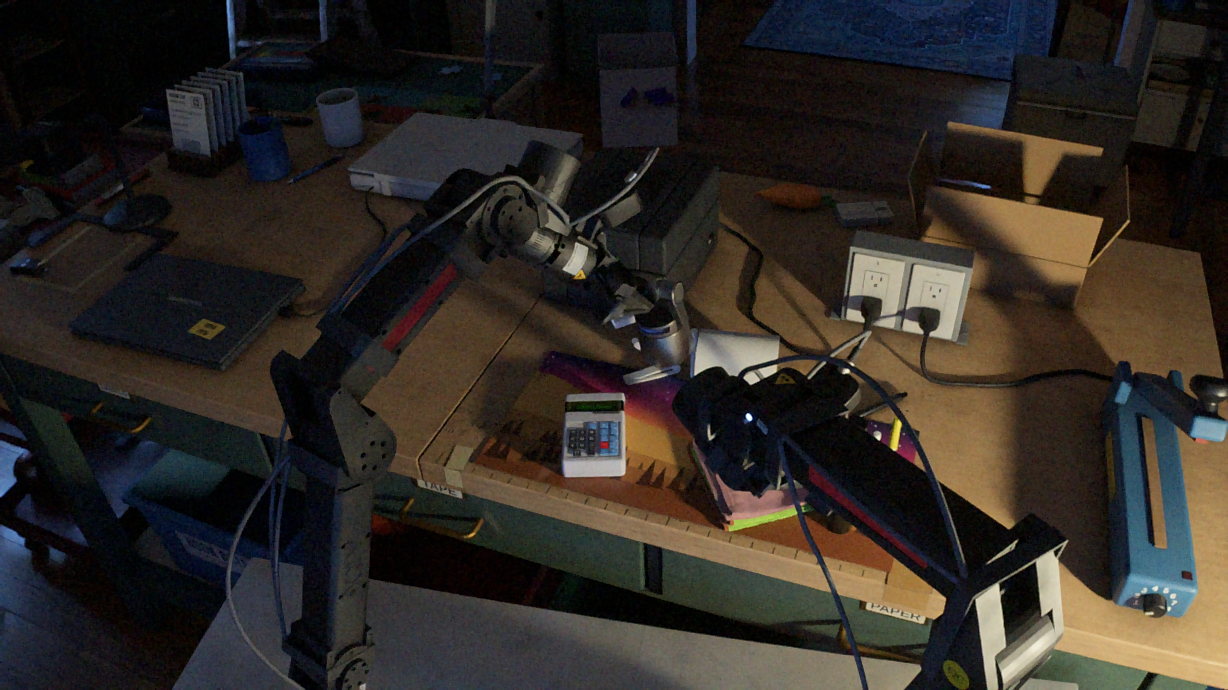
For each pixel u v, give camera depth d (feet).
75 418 8.315
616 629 3.609
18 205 6.293
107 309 4.718
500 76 8.109
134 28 12.463
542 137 5.836
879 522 2.075
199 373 4.398
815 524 3.553
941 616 2.097
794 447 2.316
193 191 5.828
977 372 4.205
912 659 3.534
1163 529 3.200
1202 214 10.763
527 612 3.684
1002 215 4.357
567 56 13.888
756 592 3.792
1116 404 3.732
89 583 7.076
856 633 3.724
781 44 15.053
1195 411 2.939
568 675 3.457
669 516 3.620
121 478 7.383
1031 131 10.711
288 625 3.658
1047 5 16.444
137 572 6.339
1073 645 3.173
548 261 3.196
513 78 8.111
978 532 2.074
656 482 3.754
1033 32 15.391
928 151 4.941
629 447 3.912
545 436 3.980
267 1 11.999
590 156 5.943
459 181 2.909
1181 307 4.529
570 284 3.325
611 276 3.267
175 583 6.262
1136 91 11.358
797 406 2.469
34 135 4.742
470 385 4.263
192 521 5.663
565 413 3.966
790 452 2.436
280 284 4.825
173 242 5.351
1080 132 10.520
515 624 3.641
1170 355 4.244
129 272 5.122
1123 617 3.155
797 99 13.448
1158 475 3.401
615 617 5.954
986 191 5.005
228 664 3.518
